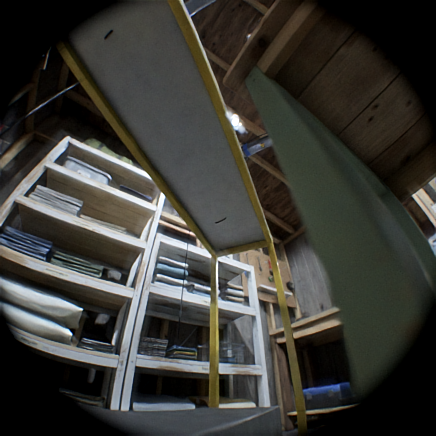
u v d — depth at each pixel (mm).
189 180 658
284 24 336
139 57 412
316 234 125
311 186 144
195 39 375
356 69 384
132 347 983
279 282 742
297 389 513
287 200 3011
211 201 725
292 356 575
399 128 473
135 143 553
